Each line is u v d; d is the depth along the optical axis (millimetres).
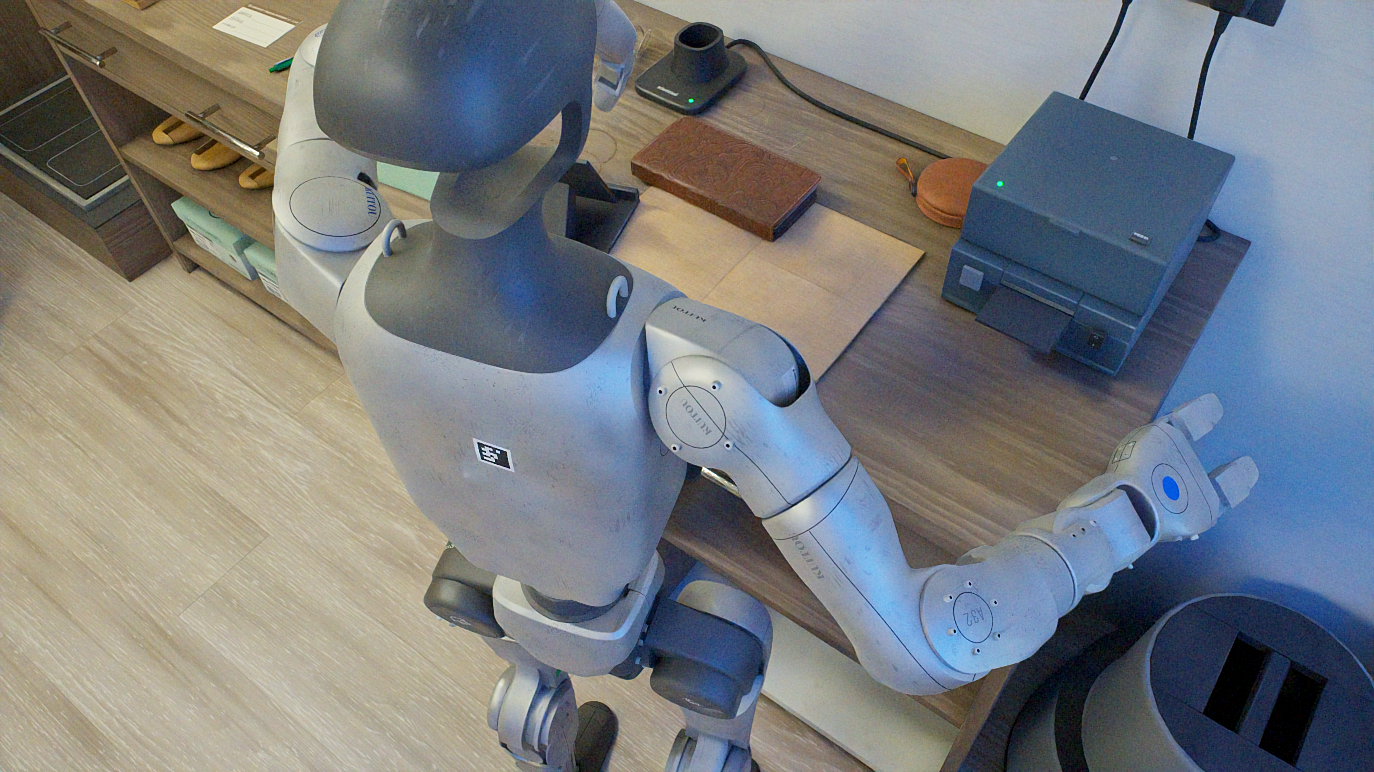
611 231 1076
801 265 1049
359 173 697
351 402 1980
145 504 1848
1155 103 1029
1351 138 936
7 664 1662
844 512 559
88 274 2224
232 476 1880
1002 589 596
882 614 564
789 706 1480
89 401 2002
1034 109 1118
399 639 1669
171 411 1980
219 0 1503
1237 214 1053
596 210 1099
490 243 538
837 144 1176
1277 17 908
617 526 654
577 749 1499
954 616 569
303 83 731
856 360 974
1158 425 766
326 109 451
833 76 1261
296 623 1692
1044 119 973
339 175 656
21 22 2352
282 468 1888
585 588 747
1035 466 893
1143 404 931
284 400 1988
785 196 1075
